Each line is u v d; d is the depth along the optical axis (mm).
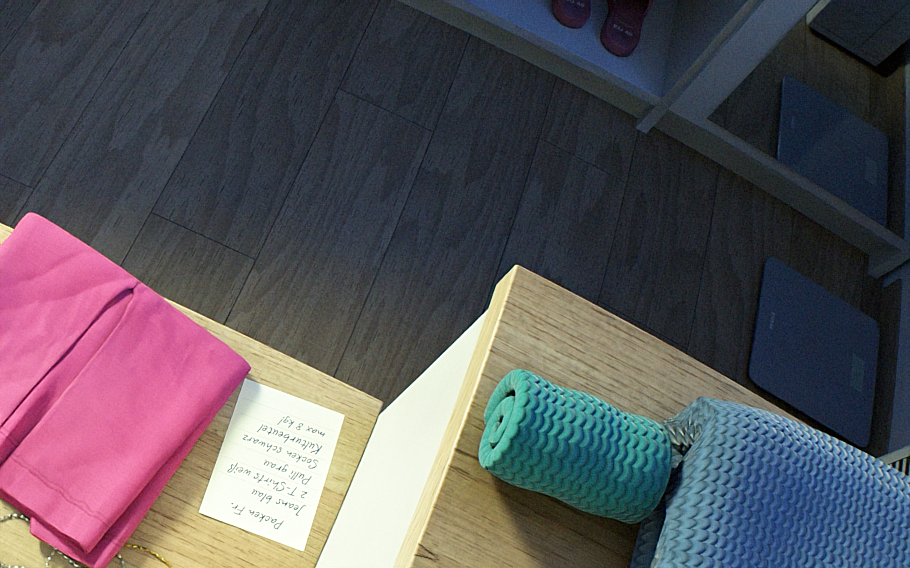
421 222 1582
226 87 1670
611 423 387
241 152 1623
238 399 659
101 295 667
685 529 367
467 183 1612
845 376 1474
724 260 1575
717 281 1559
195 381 650
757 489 370
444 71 1697
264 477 641
